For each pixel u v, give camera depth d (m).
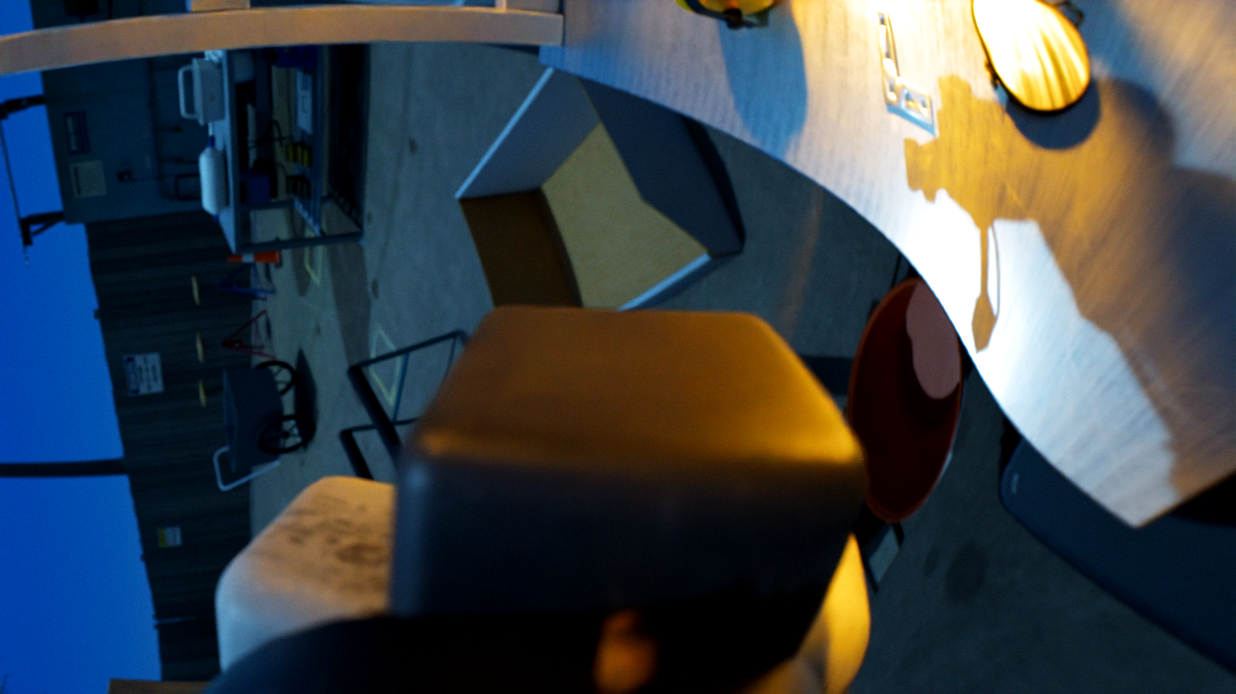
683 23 0.297
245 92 5.305
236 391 4.553
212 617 9.809
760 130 0.246
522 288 1.426
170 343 6.667
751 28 0.230
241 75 4.579
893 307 0.306
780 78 0.215
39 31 0.429
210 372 6.919
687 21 0.292
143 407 7.119
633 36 0.356
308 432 4.537
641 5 0.336
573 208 1.370
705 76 0.289
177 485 7.894
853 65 0.138
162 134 5.201
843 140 0.167
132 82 4.945
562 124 1.212
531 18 0.437
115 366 6.774
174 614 9.747
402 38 0.446
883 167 0.129
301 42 0.445
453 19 0.438
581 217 1.341
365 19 0.437
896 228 0.122
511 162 1.367
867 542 0.295
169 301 6.385
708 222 0.821
